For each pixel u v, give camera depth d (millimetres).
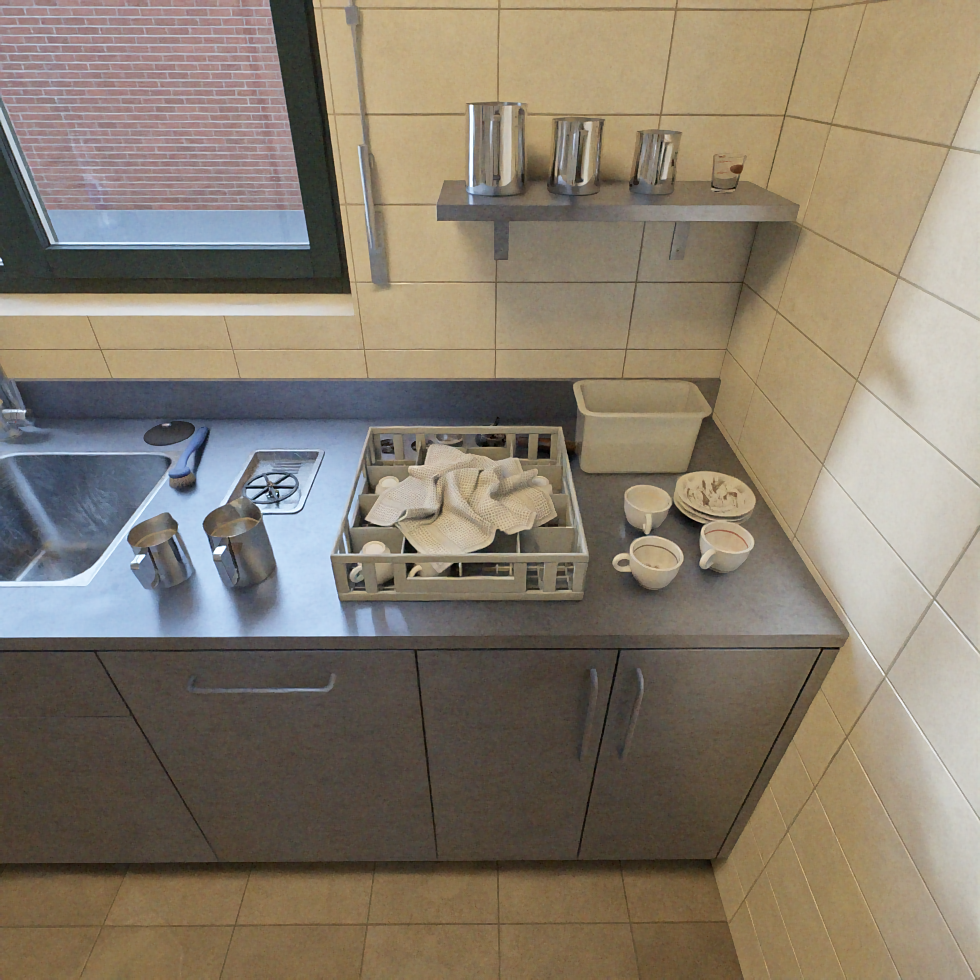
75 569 1388
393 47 1047
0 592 984
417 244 1241
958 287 706
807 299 1035
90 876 1454
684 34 1039
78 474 1353
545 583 947
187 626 926
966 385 694
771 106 1102
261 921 1379
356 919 1383
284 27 1128
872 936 865
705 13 1022
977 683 680
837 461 948
